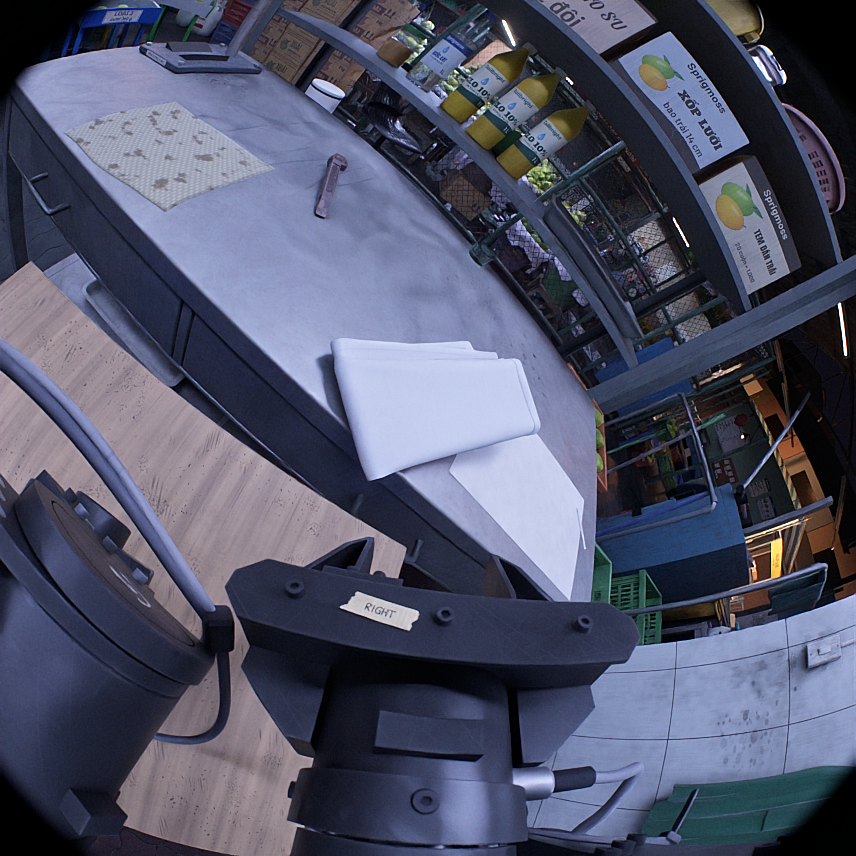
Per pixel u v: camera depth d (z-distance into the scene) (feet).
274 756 0.553
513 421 1.253
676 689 2.418
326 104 5.165
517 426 1.261
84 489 0.517
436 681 0.246
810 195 1.021
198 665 0.200
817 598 2.335
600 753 2.439
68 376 0.540
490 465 1.431
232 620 0.319
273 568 0.272
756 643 2.053
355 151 1.742
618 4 0.780
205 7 2.046
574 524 1.789
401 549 1.055
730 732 1.616
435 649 0.227
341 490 1.347
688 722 2.040
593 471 2.266
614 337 2.482
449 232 2.109
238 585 0.246
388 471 0.950
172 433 0.709
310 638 0.222
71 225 0.791
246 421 1.251
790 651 1.672
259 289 0.957
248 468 0.822
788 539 13.653
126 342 2.055
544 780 0.198
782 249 1.453
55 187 0.654
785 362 16.382
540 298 11.001
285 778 0.536
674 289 2.889
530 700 0.276
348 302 1.208
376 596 0.267
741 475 15.419
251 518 0.782
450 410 1.128
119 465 0.277
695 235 2.084
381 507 1.330
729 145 1.197
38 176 0.562
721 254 1.706
